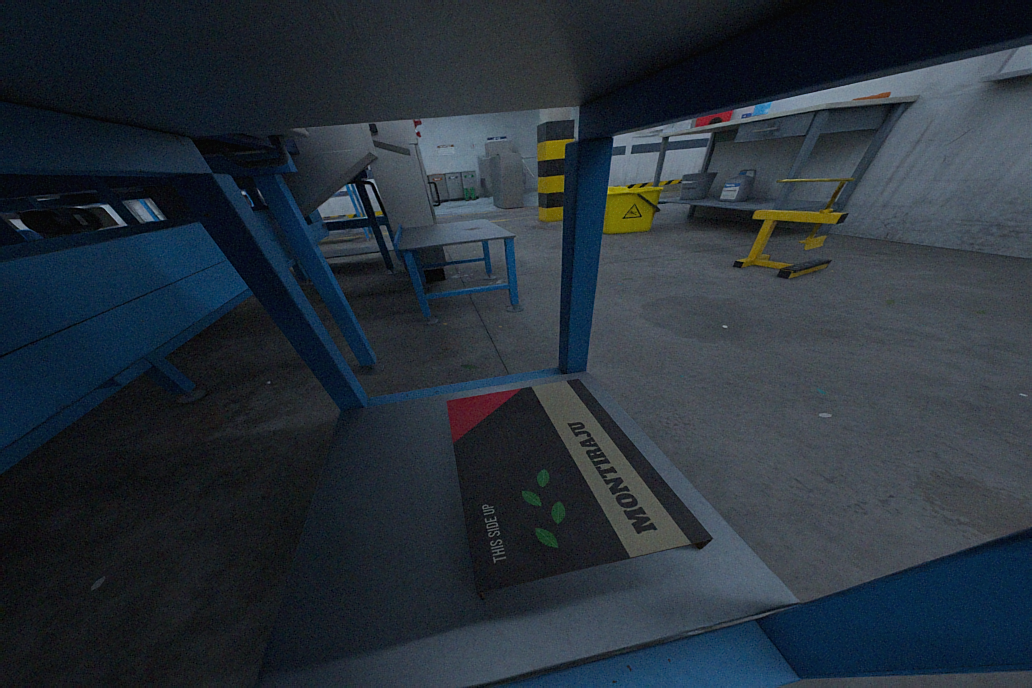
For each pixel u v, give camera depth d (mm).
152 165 251
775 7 147
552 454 381
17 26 105
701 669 240
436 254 1939
